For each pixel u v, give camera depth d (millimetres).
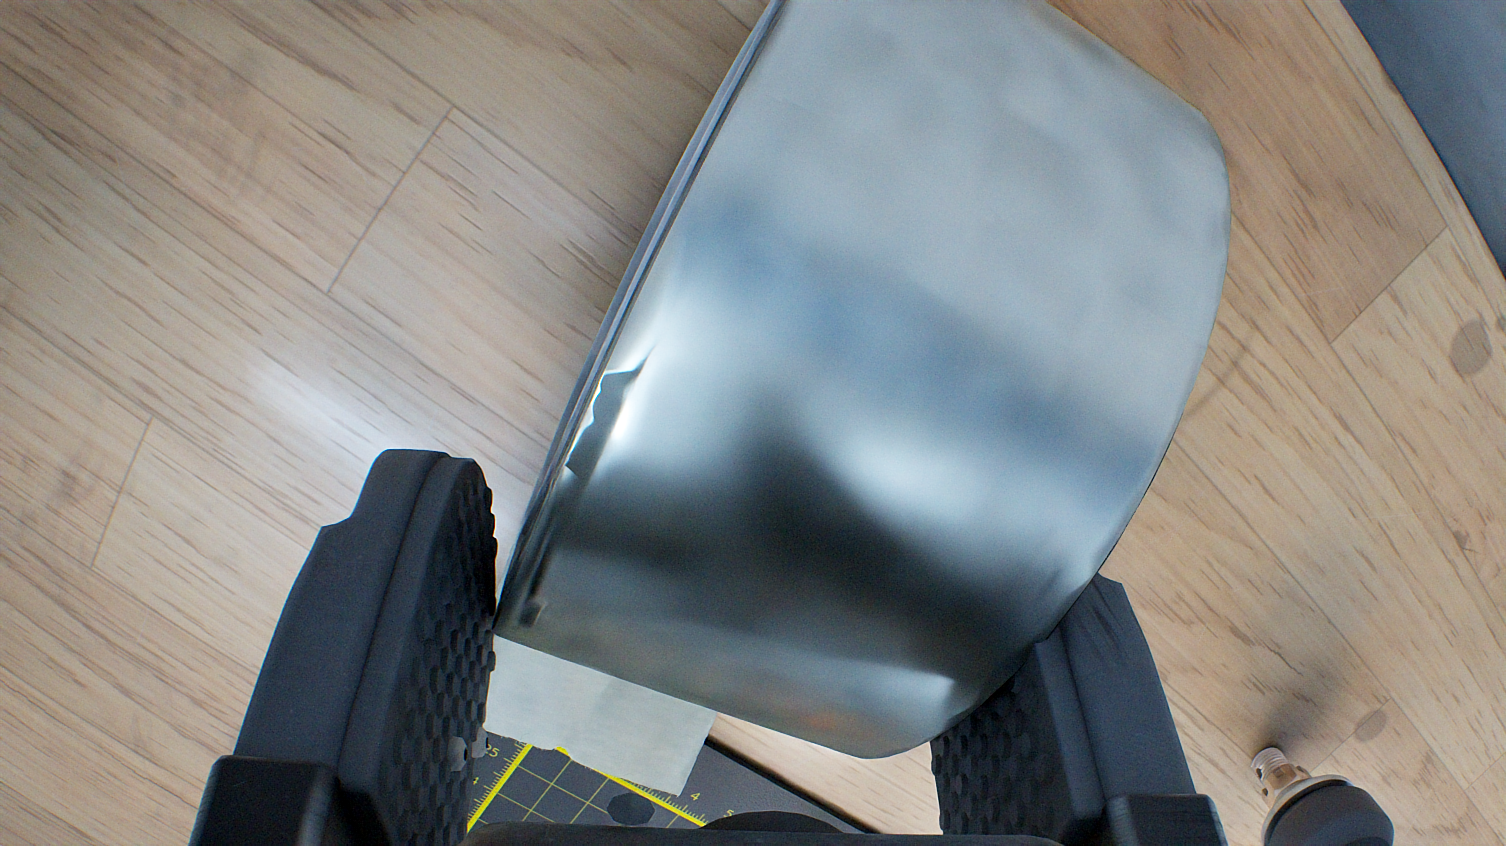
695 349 74
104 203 125
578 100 143
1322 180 179
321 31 123
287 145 132
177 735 186
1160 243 86
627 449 77
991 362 81
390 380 161
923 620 94
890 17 73
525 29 134
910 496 85
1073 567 93
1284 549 229
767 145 69
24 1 98
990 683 102
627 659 102
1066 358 84
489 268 155
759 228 71
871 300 76
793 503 83
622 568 87
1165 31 157
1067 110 82
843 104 71
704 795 226
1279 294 192
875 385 79
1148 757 91
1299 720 263
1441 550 242
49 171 117
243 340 148
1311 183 179
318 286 147
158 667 176
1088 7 152
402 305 154
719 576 88
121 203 126
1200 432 206
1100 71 88
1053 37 86
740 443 79
